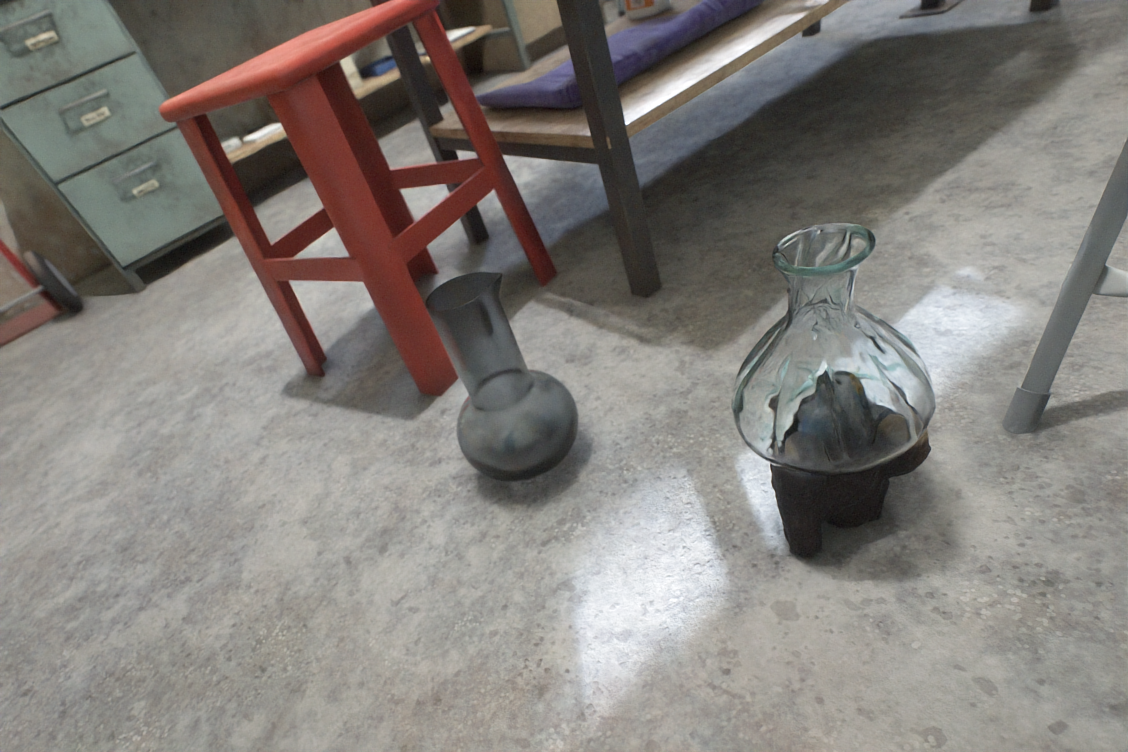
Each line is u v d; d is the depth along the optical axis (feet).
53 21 5.333
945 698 1.492
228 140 7.238
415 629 2.143
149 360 4.888
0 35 5.202
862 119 3.898
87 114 5.663
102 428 4.229
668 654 1.789
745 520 2.032
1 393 5.468
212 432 3.670
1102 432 1.859
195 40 7.426
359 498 2.765
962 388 2.137
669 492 2.220
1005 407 2.027
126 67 5.686
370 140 3.657
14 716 2.475
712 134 4.516
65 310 6.762
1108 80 3.282
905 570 1.744
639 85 3.093
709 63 2.980
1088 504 1.718
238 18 7.567
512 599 2.104
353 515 2.693
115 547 3.116
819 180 3.512
